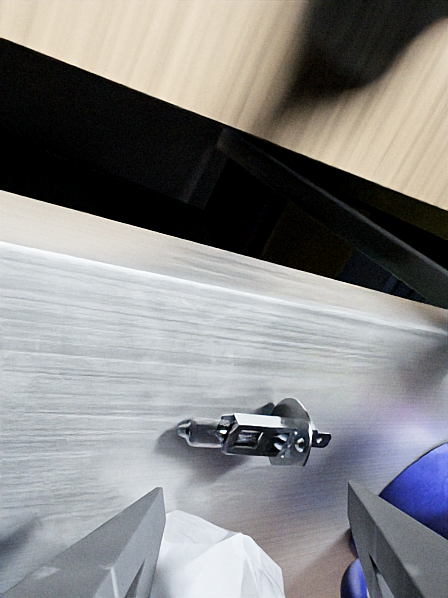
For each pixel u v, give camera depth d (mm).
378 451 255
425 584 98
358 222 697
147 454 169
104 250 129
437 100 418
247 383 175
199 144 902
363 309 195
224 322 154
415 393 241
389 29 359
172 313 142
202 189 953
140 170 873
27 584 104
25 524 158
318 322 177
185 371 157
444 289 606
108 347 138
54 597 100
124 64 286
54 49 265
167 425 166
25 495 151
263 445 176
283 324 168
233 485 205
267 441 175
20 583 105
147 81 297
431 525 267
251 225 1109
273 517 237
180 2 283
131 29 278
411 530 116
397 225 1657
